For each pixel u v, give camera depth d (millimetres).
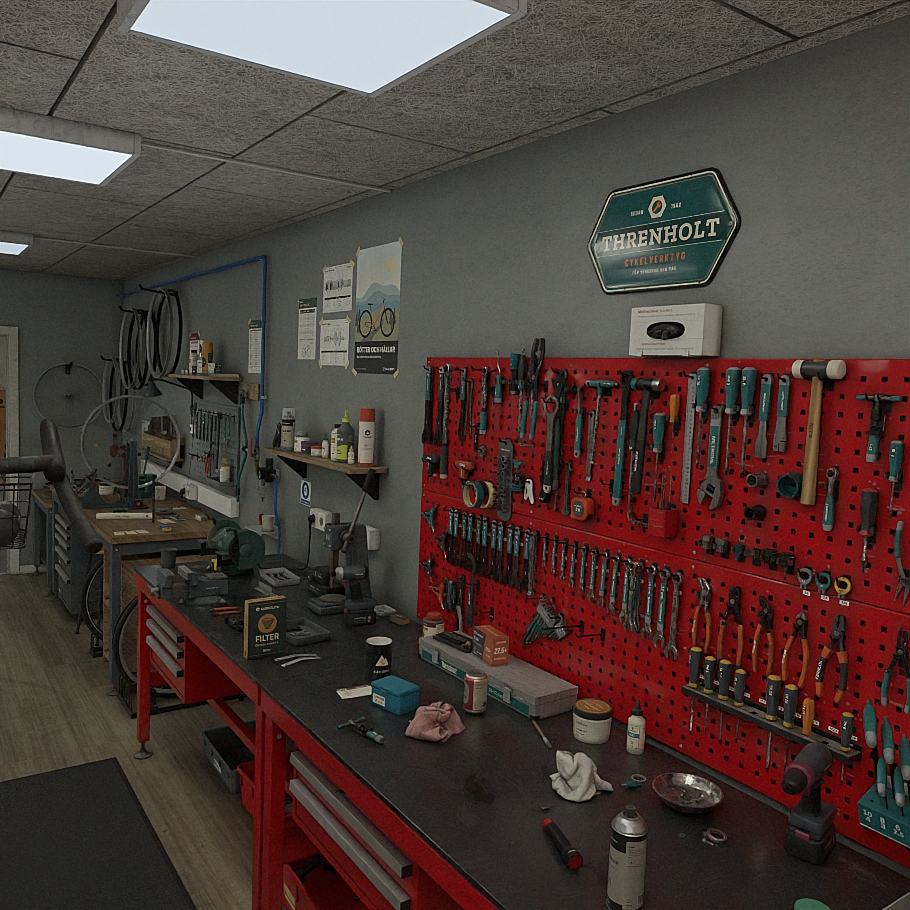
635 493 2106
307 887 2897
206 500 5152
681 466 2046
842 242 1706
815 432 1710
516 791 1850
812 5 1568
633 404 2177
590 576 2323
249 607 2601
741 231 1911
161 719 4233
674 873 1563
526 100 2166
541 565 2502
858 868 1606
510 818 1735
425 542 3062
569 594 2398
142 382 6182
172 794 3495
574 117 2298
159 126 2543
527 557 2542
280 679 2462
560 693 2285
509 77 2007
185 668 3261
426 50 1699
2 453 12029
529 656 2556
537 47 1820
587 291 2343
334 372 3723
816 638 1749
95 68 2067
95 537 1460
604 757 2038
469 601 2763
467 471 2795
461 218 2863
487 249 2739
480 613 2772
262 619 2630
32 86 2223
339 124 2444
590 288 2332
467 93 2132
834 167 1719
